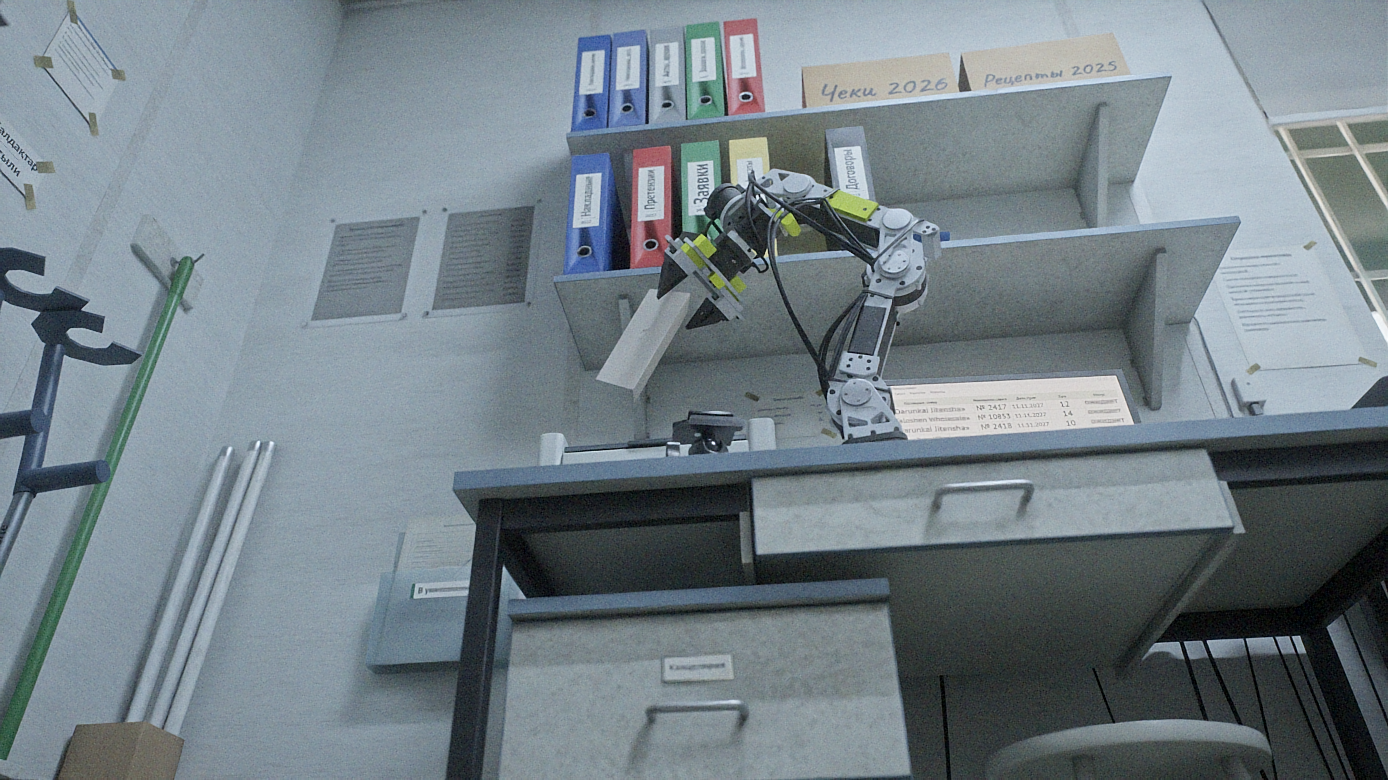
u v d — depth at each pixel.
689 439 1.235
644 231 1.822
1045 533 1.035
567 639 1.071
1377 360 1.804
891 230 1.454
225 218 2.146
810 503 1.088
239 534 1.844
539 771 0.994
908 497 1.078
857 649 1.026
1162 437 1.069
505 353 2.064
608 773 0.984
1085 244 1.708
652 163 1.925
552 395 1.986
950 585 1.174
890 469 1.100
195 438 1.971
